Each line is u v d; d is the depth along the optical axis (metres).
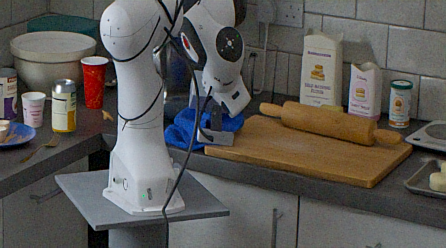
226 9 3.172
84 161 3.556
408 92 3.541
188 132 3.387
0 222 3.265
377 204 3.092
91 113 3.689
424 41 3.571
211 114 3.418
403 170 3.245
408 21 3.586
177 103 3.624
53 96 3.469
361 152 3.306
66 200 3.505
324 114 3.406
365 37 3.669
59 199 3.476
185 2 3.545
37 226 3.406
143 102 3.034
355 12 3.674
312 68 3.645
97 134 3.512
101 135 3.529
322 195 3.173
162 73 3.597
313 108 3.435
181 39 3.214
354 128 3.346
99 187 3.175
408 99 3.547
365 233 3.169
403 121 3.558
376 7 3.632
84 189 3.162
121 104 3.066
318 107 3.437
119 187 3.095
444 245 3.055
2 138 3.405
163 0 3.031
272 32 3.838
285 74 3.841
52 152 3.369
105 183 3.201
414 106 3.626
